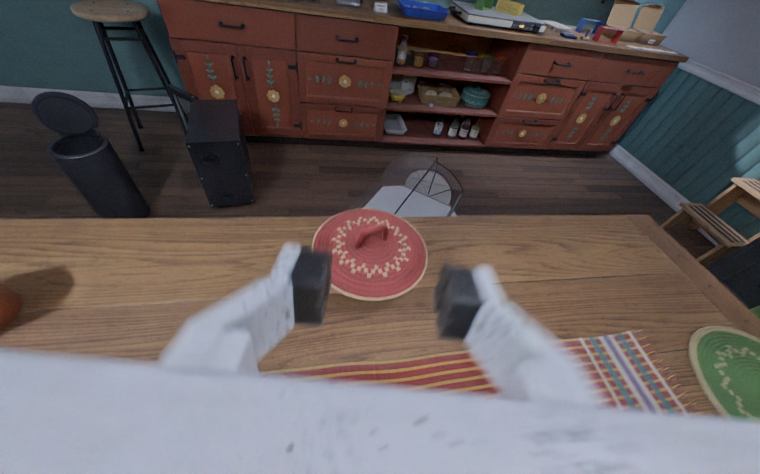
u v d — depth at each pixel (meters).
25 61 1.924
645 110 2.522
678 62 2.100
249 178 1.602
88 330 0.463
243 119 1.946
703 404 0.521
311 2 1.595
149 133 2.052
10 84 2.006
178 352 0.056
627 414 0.051
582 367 0.533
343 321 0.532
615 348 0.569
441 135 2.414
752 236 1.911
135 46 1.950
